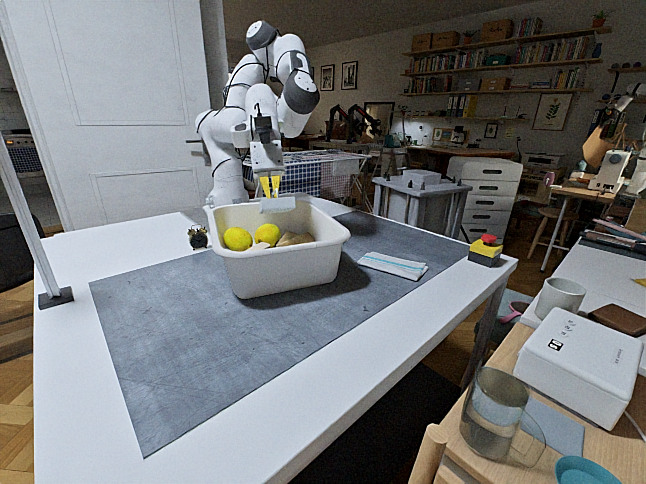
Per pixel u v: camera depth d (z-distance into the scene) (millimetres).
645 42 3229
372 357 515
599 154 2395
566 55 3573
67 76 1375
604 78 3550
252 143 766
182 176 1817
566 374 481
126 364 481
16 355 1535
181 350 514
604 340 532
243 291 646
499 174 2576
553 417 480
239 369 479
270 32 983
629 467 409
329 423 401
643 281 891
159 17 1496
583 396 469
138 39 1479
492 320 963
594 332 553
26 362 1495
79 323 576
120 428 385
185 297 663
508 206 2683
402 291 709
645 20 3185
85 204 1585
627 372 463
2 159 522
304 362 501
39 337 536
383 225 1142
